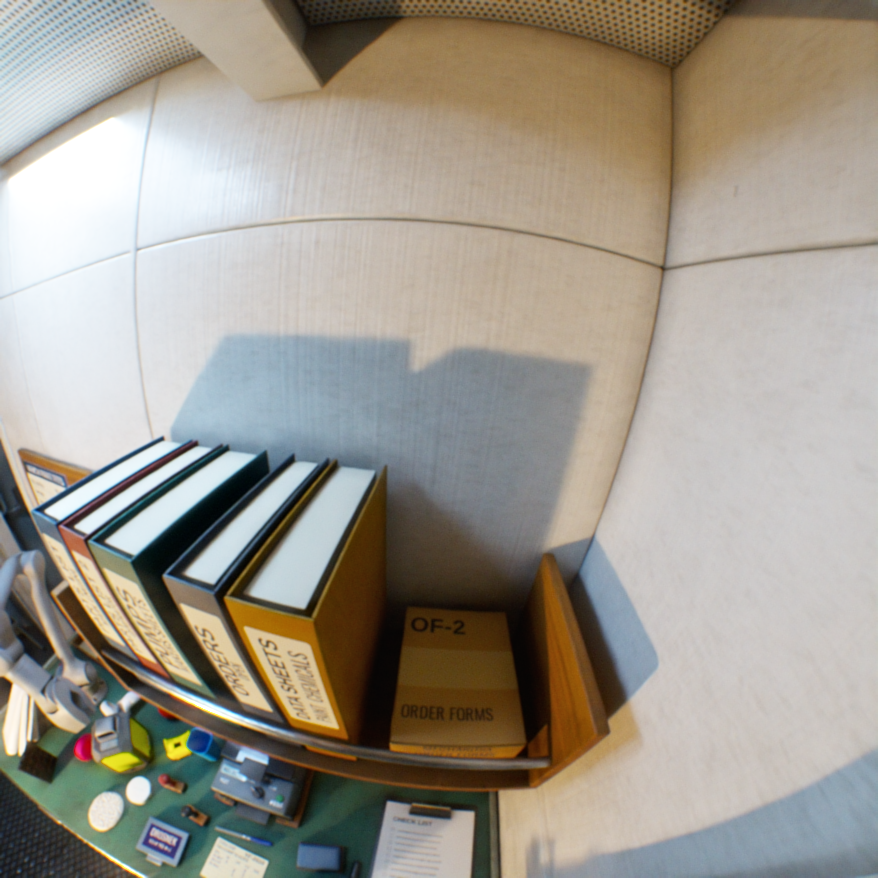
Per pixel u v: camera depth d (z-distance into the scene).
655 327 0.305
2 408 0.378
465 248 0.287
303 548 0.231
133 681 0.276
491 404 0.349
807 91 0.065
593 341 0.316
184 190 0.250
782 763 0.078
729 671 0.147
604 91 0.200
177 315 0.314
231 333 0.325
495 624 0.421
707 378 0.224
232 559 0.204
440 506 0.401
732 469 0.191
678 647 0.208
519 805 0.398
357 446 0.375
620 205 0.256
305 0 0.131
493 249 0.286
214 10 0.083
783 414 0.145
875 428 0.079
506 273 0.295
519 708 0.302
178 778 0.395
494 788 0.266
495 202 0.266
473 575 0.445
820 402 0.115
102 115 0.178
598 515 0.399
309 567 0.214
